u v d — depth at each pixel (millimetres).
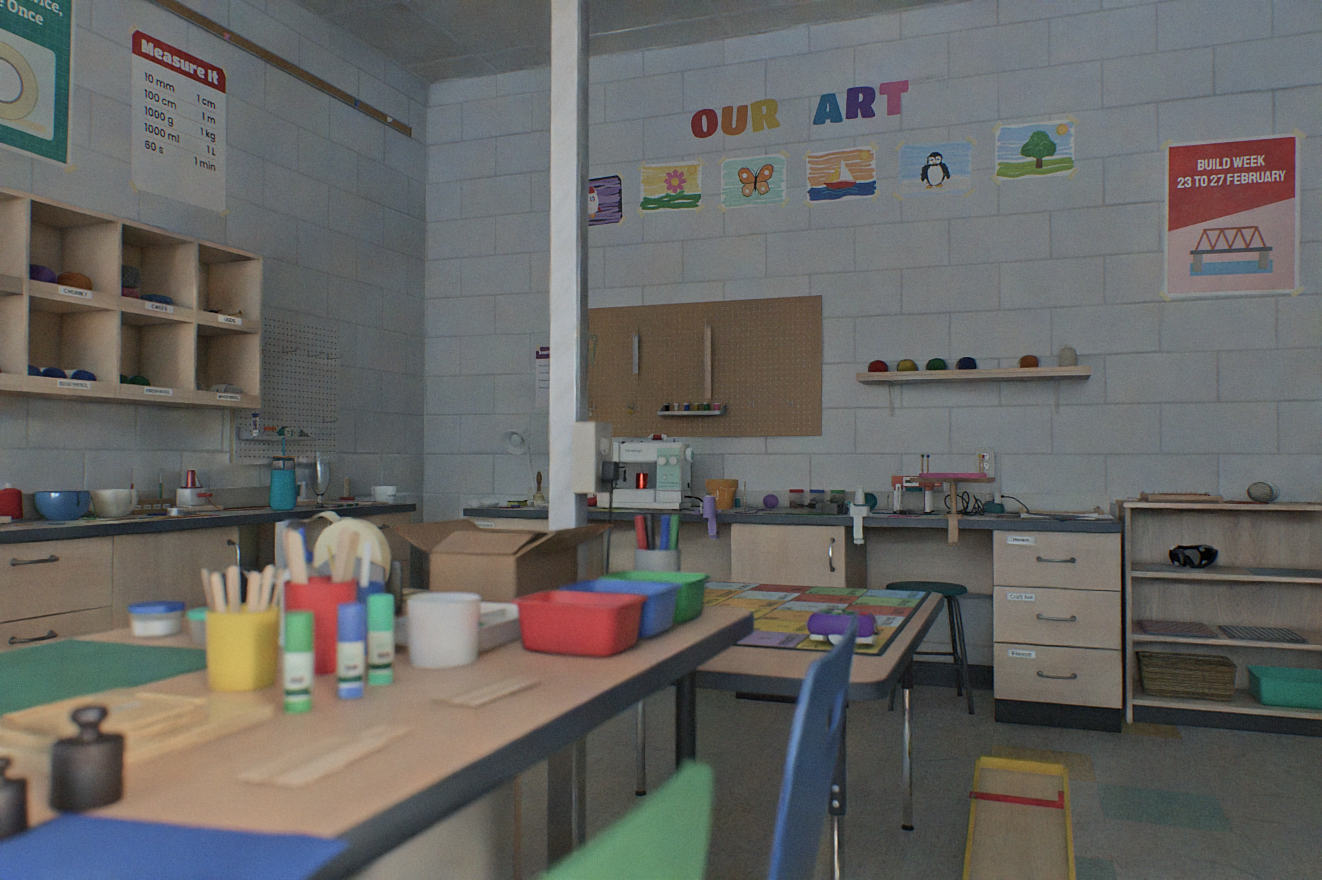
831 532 3776
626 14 4356
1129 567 3616
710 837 2499
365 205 4687
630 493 4242
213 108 3816
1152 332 3941
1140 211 3967
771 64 4518
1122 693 3775
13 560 2643
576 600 1245
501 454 4966
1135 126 3980
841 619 1828
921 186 4267
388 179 4855
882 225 4326
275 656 993
